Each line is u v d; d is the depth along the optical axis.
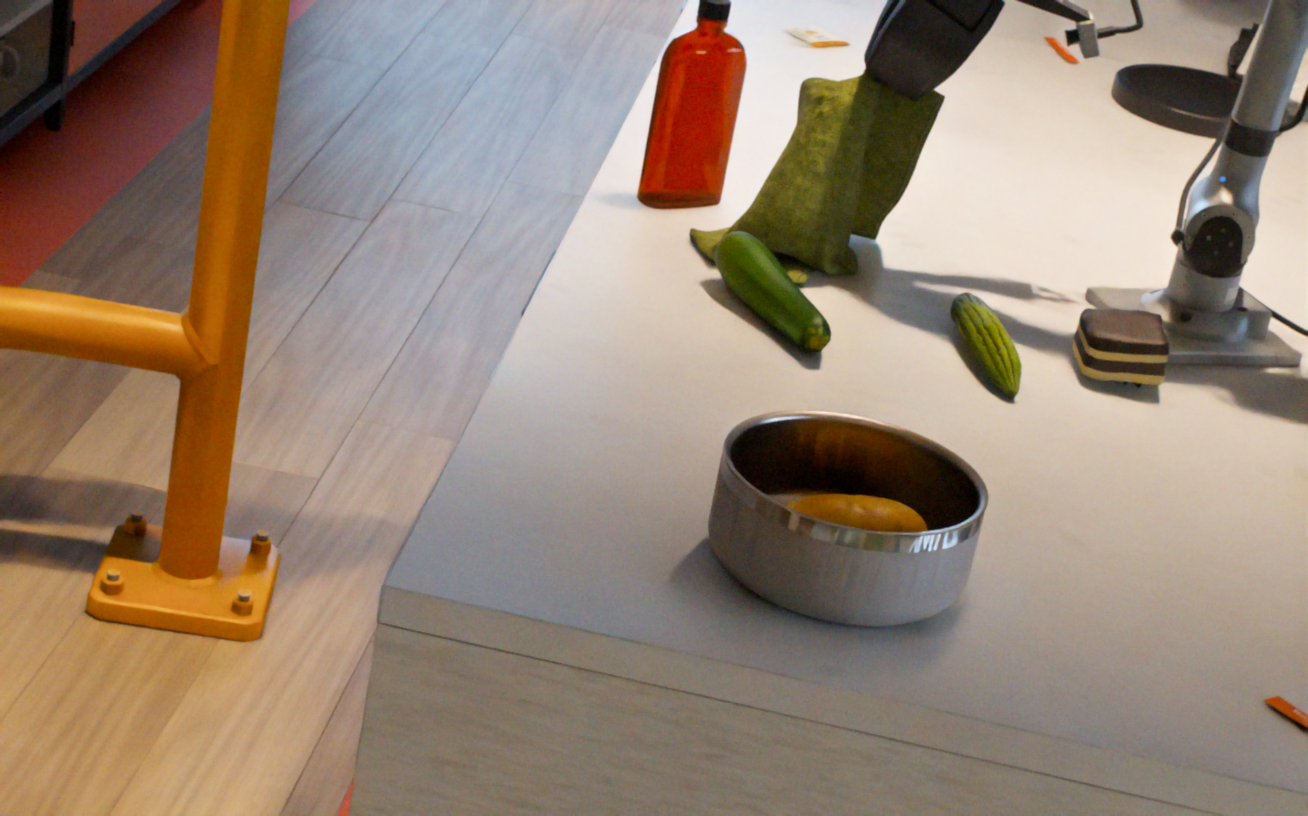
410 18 6.202
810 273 2.551
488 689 1.890
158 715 3.337
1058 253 2.749
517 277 4.864
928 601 1.924
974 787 1.864
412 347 4.497
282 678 3.465
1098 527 2.160
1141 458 2.303
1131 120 3.231
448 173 5.300
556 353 2.292
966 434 2.285
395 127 5.494
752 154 2.871
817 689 1.851
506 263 4.917
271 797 3.215
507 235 5.047
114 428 4.033
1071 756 1.842
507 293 4.786
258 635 3.542
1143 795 1.846
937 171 2.926
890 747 1.861
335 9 6.163
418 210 5.086
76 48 5.129
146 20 5.552
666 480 2.101
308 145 5.306
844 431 2.059
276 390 4.252
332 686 3.468
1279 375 2.539
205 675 3.440
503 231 5.063
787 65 3.197
